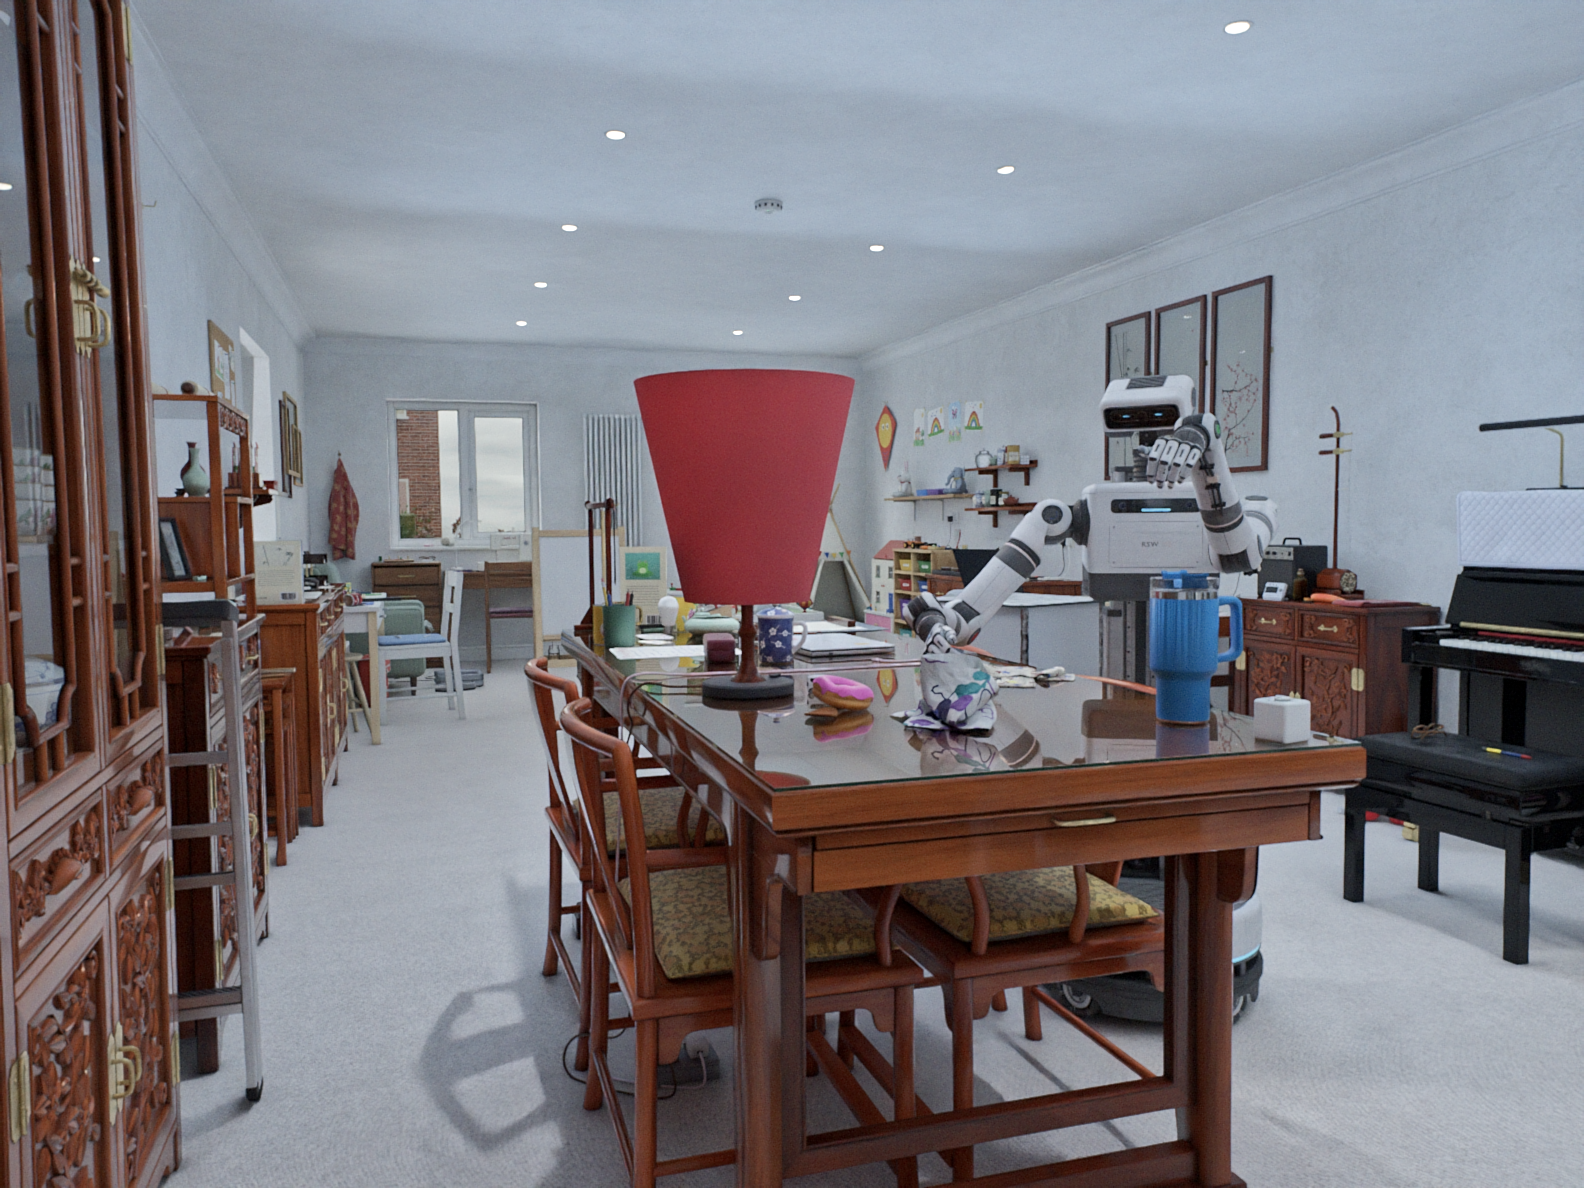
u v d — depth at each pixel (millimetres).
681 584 2109
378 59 3716
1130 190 5262
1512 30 3609
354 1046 2593
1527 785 2981
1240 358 5796
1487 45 3718
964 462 8752
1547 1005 2770
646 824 2610
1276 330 5560
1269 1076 2419
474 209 5475
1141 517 2635
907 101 4111
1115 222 5825
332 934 3297
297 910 3506
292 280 7053
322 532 9370
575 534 6923
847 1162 1720
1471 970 2979
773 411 1948
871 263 6683
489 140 4495
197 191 4817
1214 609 1768
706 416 1952
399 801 4855
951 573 7906
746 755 1609
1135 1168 1863
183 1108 2335
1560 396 4212
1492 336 4465
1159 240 6204
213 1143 2202
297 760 4438
